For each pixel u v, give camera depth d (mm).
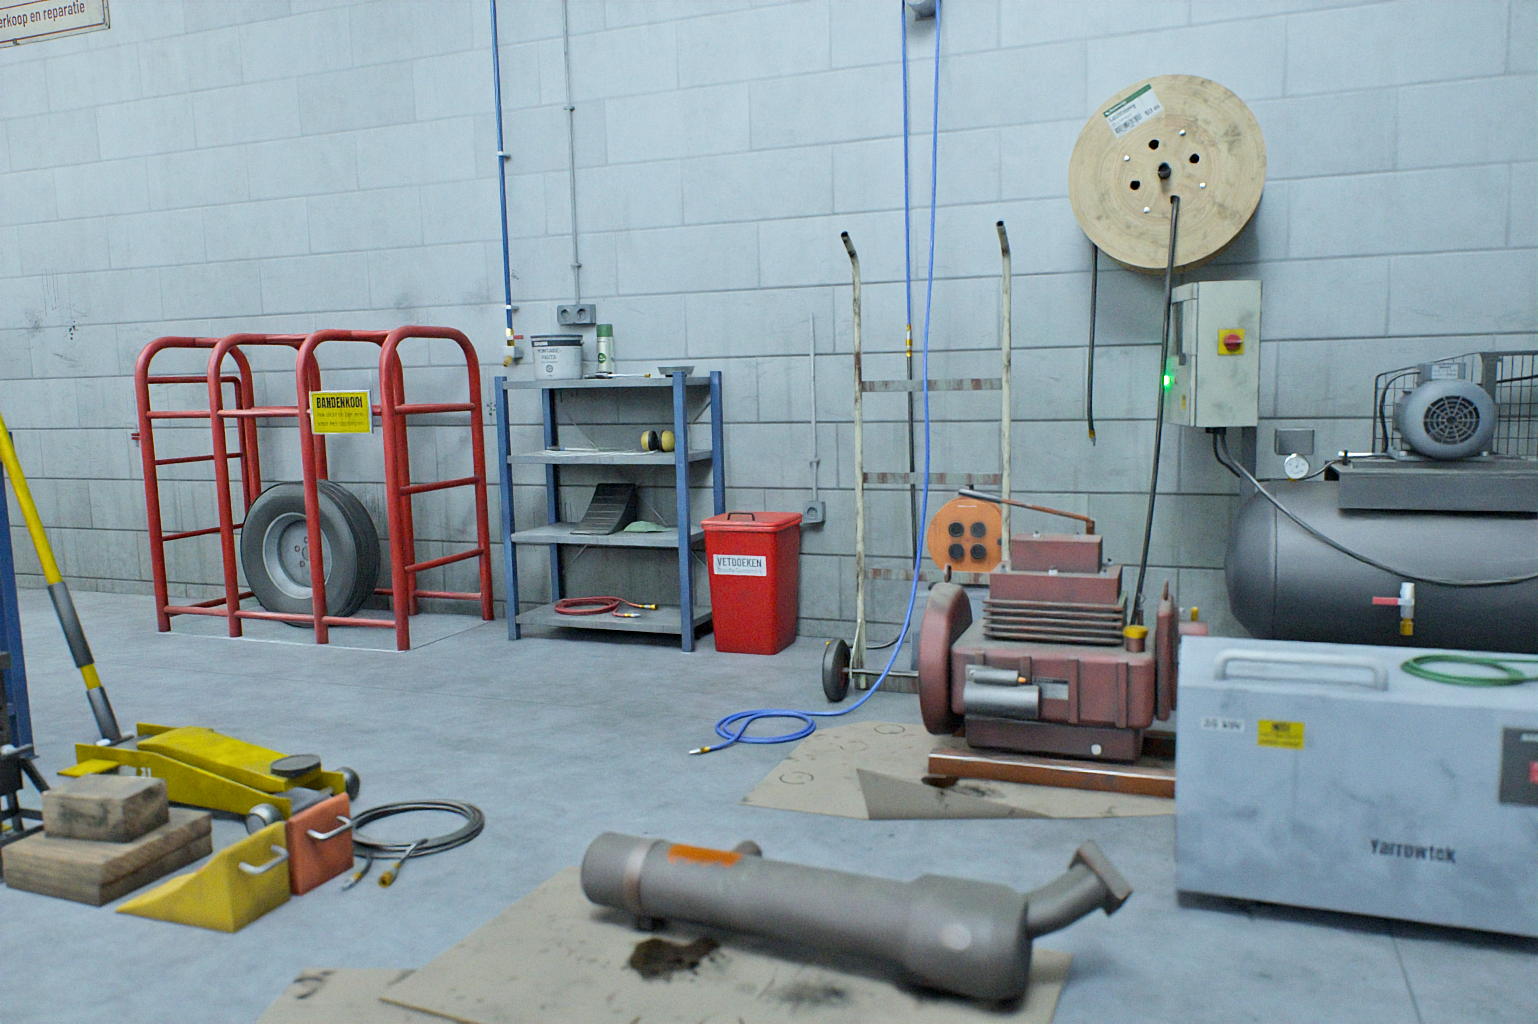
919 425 4070
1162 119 3338
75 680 3937
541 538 4271
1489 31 3317
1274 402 3649
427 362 4788
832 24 3999
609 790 2759
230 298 5123
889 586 4186
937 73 3675
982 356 3959
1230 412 3147
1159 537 3825
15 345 5650
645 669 3897
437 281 4719
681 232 4302
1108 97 3707
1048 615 2734
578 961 1933
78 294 5454
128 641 4529
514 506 4724
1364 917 2039
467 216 4628
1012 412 3946
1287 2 3491
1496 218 3369
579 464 4588
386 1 4636
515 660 4067
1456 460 2997
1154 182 3367
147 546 5502
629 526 4322
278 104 4894
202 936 2073
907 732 3136
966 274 3943
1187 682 2036
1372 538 3011
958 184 3914
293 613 4666
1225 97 3272
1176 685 2695
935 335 4008
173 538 4762
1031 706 2597
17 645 3057
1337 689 1970
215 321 5171
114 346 5414
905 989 1819
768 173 4151
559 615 4344
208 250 5134
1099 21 3688
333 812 2299
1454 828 1890
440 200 4664
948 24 3858
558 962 1931
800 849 2390
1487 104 3342
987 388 3312
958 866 2289
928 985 1791
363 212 4807
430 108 4626
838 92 4022
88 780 2380
